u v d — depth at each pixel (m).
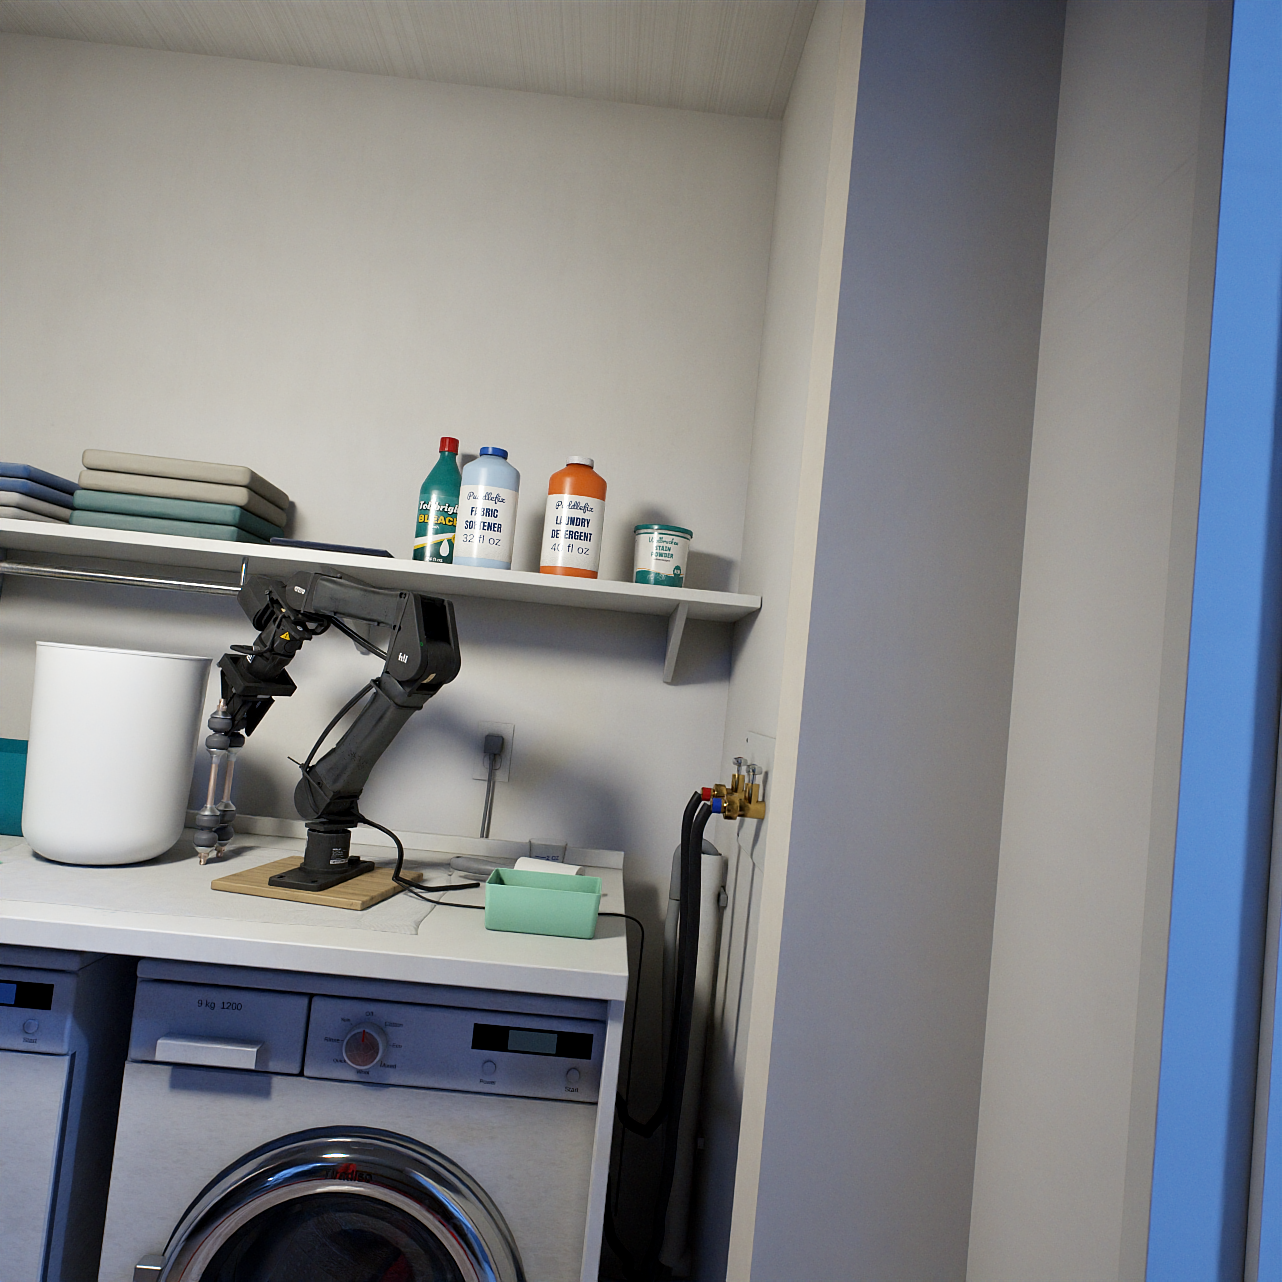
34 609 1.825
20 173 1.867
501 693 1.841
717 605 1.548
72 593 1.828
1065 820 0.763
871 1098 0.866
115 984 1.255
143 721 1.311
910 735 0.884
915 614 0.890
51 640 1.823
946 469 0.898
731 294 1.893
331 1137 1.141
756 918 1.285
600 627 1.853
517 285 1.882
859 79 0.915
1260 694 0.600
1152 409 0.695
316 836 1.322
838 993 0.870
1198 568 0.603
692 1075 1.566
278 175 1.880
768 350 1.766
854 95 0.928
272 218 1.876
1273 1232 0.571
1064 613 0.800
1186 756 0.597
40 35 1.879
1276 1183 0.573
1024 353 0.906
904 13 0.919
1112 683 0.712
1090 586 0.761
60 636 1.823
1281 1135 0.574
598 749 1.841
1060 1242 0.706
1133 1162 0.603
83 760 1.280
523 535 1.858
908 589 0.891
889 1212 0.862
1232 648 0.601
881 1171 0.863
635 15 1.658
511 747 1.832
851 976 0.871
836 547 0.891
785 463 1.432
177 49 1.880
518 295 1.882
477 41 1.768
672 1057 1.416
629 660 1.851
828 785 0.880
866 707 0.884
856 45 0.944
